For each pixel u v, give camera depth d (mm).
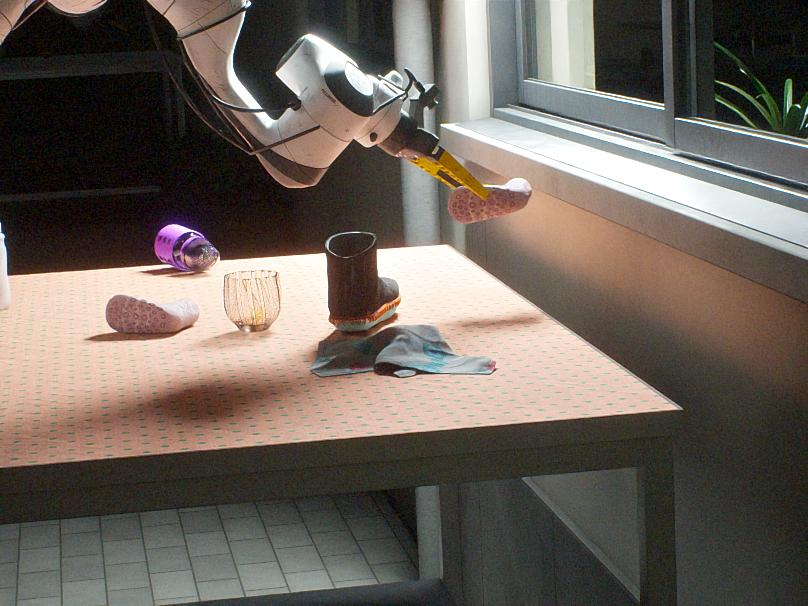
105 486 2104
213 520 4943
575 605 3156
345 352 2511
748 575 2355
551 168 2950
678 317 2550
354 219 5364
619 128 3111
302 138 2694
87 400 2386
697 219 2286
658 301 2632
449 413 2223
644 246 2677
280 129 2712
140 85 13211
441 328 2745
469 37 3728
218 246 6572
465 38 3736
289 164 2708
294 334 2753
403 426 2171
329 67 2707
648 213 2475
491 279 3147
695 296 2474
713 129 2525
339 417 2230
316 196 6140
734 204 2326
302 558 4587
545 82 3546
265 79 7375
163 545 4747
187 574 4507
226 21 2648
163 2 2643
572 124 3262
